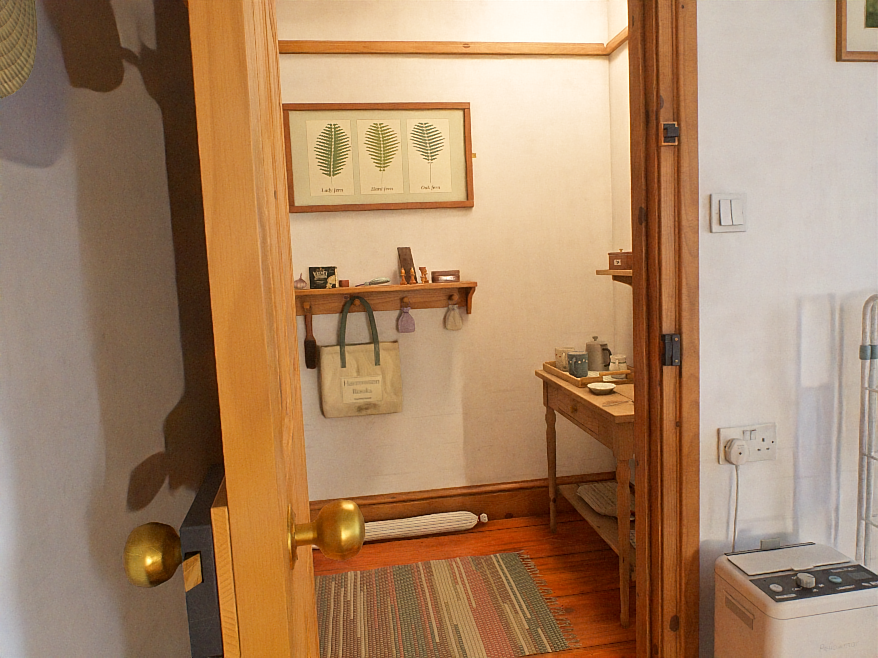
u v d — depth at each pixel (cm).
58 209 53.8
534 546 246.5
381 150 252.3
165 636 74.7
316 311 253.4
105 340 62.4
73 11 58.9
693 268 131.6
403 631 191.9
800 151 135.3
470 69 255.8
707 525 140.2
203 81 40.1
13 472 44.4
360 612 203.6
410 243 258.6
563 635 187.0
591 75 263.7
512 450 273.7
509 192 262.9
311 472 261.0
